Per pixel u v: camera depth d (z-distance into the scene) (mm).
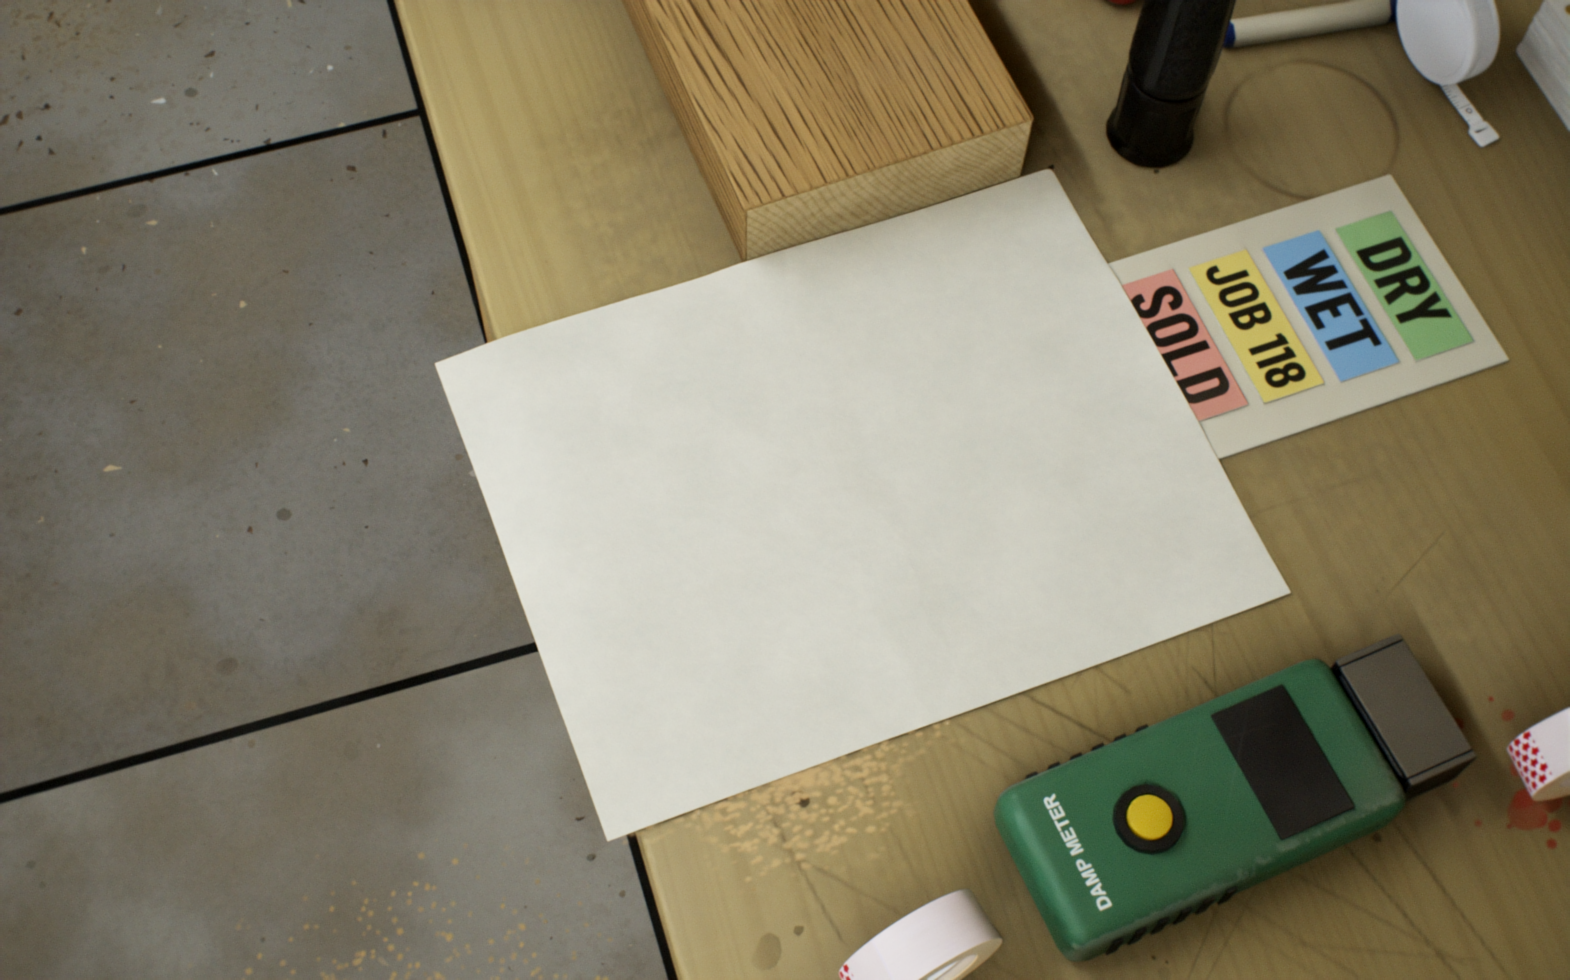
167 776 1586
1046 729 701
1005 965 661
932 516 739
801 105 782
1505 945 666
